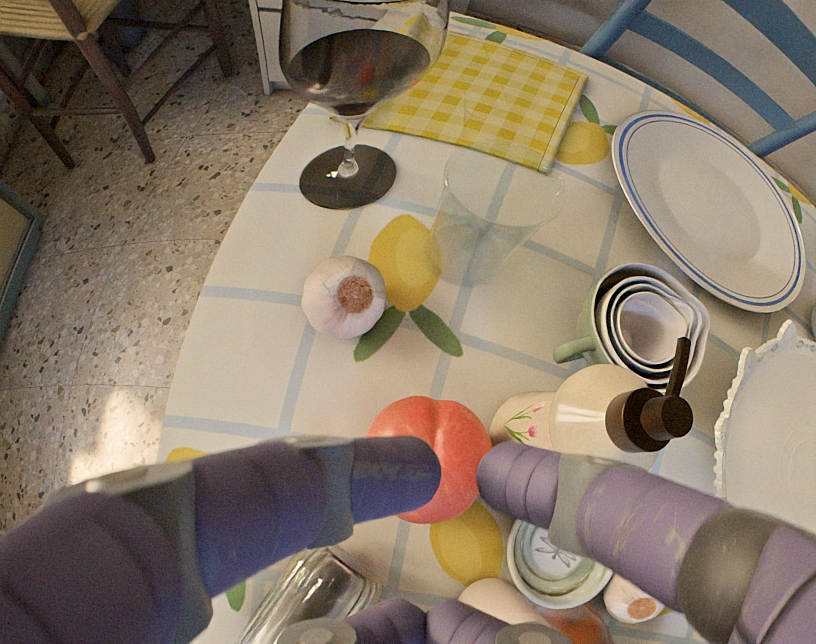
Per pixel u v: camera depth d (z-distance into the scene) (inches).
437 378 11.27
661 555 2.57
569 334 11.96
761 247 12.36
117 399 26.84
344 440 2.96
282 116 19.55
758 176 10.58
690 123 8.90
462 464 9.56
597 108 8.65
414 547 12.67
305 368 9.99
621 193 10.51
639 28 7.04
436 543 12.85
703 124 8.96
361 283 8.42
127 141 12.64
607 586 14.54
